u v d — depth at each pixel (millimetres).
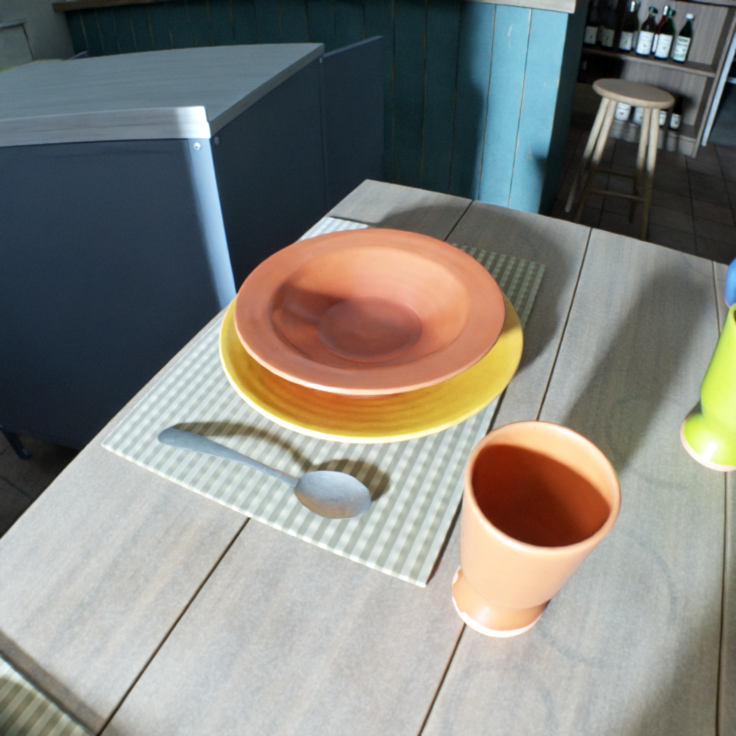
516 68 1550
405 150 1903
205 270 769
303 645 323
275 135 834
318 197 1118
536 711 287
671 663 301
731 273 551
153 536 379
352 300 546
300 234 1040
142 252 770
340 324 518
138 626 328
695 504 388
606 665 304
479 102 1674
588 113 3100
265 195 838
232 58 896
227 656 316
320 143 1071
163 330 872
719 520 375
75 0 1974
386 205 747
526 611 321
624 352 519
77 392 1056
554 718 283
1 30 1731
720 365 370
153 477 418
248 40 1856
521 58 1523
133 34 2029
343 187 1301
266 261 533
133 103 709
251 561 366
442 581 354
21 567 354
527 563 243
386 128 1878
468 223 708
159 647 320
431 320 511
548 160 1732
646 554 360
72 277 836
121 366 962
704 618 320
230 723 285
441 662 313
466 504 263
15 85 922
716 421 389
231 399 474
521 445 298
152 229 738
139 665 308
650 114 1886
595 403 470
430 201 756
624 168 2744
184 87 754
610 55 2805
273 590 350
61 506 395
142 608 337
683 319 558
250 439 441
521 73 1554
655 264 640
